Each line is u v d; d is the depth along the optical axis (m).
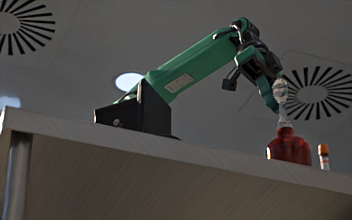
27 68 4.691
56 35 4.456
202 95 4.906
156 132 1.605
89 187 1.469
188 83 2.022
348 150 5.392
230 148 5.361
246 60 1.834
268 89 1.806
